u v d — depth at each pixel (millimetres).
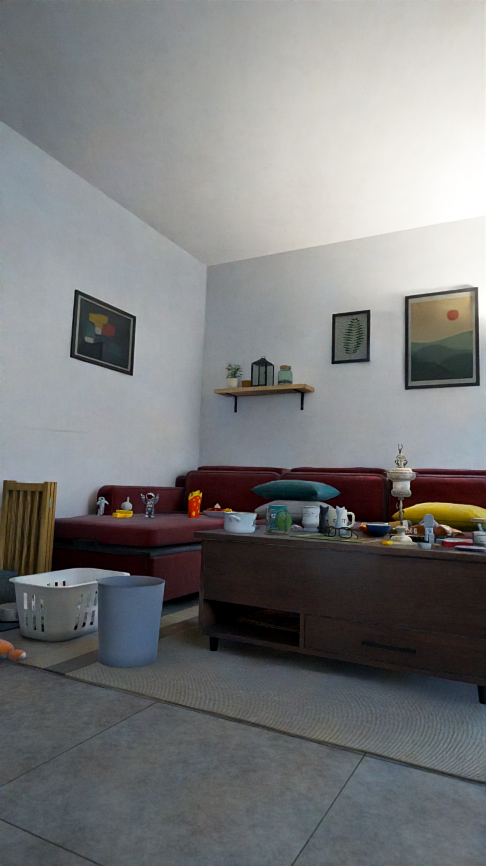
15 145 3120
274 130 3040
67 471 3418
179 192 3717
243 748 1323
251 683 1748
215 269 4897
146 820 1026
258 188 3634
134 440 3998
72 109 2925
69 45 2496
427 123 2939
